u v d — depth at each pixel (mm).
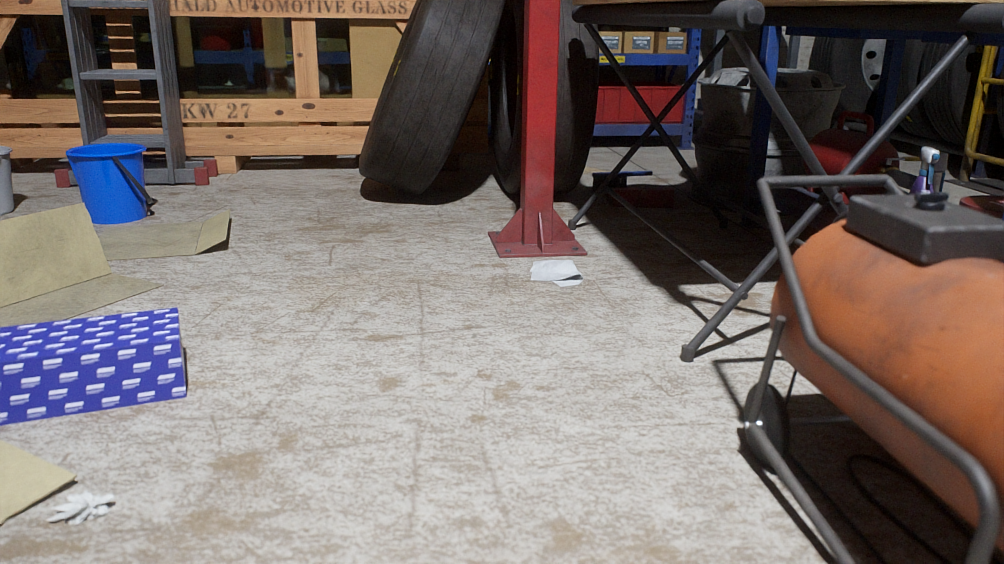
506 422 1562
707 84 3270
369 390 1688
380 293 2274
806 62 5433
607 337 1982
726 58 5348
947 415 930
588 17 2590
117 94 3754
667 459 1439
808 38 5382
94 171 2894
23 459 1379
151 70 3608
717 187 3346
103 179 2909
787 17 2417
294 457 1430
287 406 1615
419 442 1485
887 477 1391
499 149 3646
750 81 3161
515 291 2304
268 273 2435
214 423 1545
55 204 3264
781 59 5402
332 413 1589
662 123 4802
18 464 1366
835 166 2691
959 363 937
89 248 2366
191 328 2006
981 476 856
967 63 3949
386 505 1294
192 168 3825
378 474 1380
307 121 3892
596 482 1365
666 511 1287
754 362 1849
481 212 3220
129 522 1243
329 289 2301
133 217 3012
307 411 1596
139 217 3037
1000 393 873
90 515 1253
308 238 2818
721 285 2378
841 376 1147
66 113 3729
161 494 1316
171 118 3603
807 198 2802
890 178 1456
